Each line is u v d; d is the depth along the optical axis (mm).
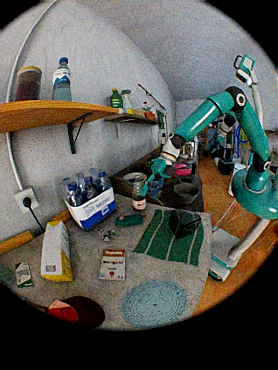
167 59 1335
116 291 93
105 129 635
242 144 1560
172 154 324
